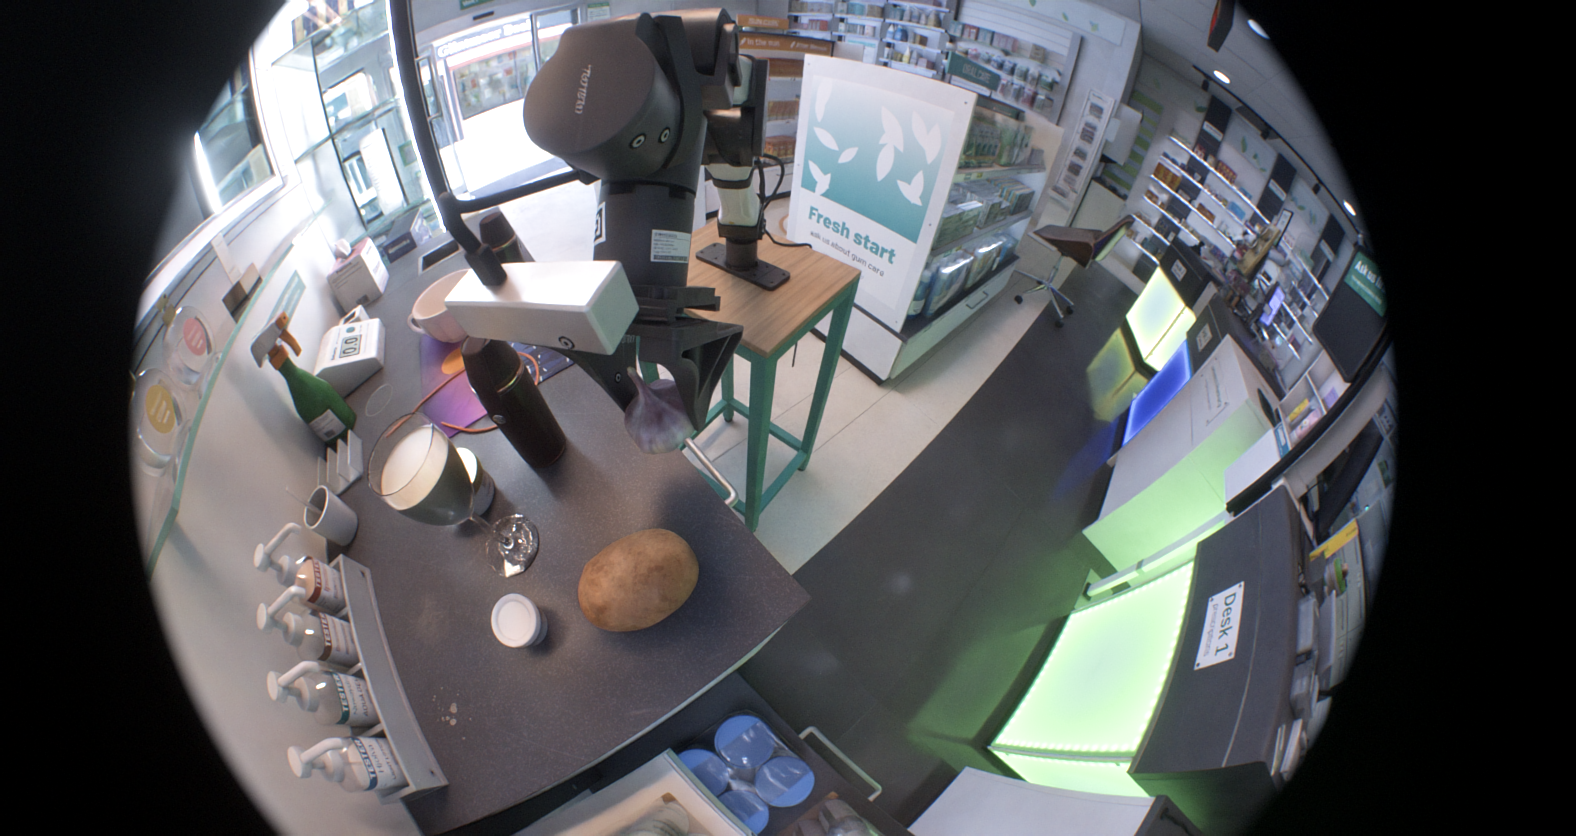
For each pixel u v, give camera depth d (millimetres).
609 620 246
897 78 808
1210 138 1345
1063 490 1423
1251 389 542
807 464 1418
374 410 392
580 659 266
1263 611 221
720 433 1512
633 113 103
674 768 299
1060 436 1605
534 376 437
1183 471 805
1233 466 546
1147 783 243
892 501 1377
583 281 118
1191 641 393
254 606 100
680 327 177
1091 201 2674
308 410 288
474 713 216
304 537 227
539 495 350
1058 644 959
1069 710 636
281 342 267
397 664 220
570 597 296
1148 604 650
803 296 696
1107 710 506
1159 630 535
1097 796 296
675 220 185
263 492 173
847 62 873
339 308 507
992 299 2248
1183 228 2275
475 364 247
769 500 1214
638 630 287
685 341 171
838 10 2972
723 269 731
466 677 234
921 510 1359
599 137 106
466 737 200
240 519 121
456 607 271
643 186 169
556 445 362
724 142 367
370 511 307
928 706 947
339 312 504
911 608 1145
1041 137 1433
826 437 1528
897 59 3043
